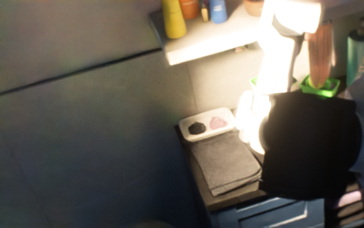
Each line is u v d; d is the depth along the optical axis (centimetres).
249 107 94.4
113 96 150.2
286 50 102.1
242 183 133.8
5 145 150.3
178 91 155.4
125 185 172.5
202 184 138.5
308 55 146.0
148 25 140.8
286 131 67.0
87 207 173.8
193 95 158.0
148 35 142.6
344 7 124.8
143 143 163.8
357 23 158.2
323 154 67.6
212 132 152.2
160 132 163.0
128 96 151.6
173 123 162.2
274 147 68.1
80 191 168.7
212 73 154.8
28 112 145.8
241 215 139.9
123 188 173.0
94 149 159.9
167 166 172.4
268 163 68.9
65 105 147.7
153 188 176.8
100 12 134.9
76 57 140.7
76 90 145.7
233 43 122.4
